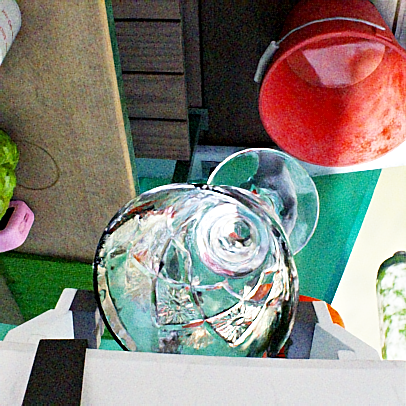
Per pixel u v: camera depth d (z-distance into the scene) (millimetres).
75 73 482
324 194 1325
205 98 1155
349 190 1341
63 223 643
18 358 141
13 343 148
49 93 502
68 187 595
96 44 457
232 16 1008
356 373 143
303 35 808
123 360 144
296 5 961
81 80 487
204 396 133
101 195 598
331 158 950
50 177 587
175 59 897
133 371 140
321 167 1190
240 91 1132
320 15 842
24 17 445
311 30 806
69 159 563
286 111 974
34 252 696
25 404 118
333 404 131
